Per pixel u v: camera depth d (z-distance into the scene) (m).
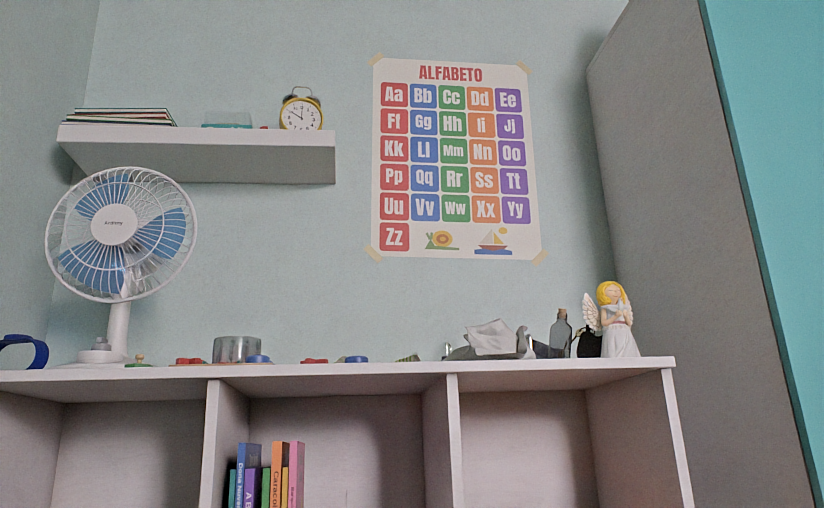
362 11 1.688
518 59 1.689
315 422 1.302
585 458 1.336
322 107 1.575
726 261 1.065
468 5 1.733
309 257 1.439
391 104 1.599
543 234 1.522
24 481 1.100
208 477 0.925
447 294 1.445
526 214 1.534
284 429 1.291
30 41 1.252
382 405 1.328
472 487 1.292
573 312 1.462
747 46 1.107
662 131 1.279
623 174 1.456
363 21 1.677
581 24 1.752
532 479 1.310
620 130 1.472
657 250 1.298
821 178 1.029
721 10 1.129
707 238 1.120
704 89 1.131
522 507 1.289
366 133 1.564
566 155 1.604
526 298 1.462
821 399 0.900
